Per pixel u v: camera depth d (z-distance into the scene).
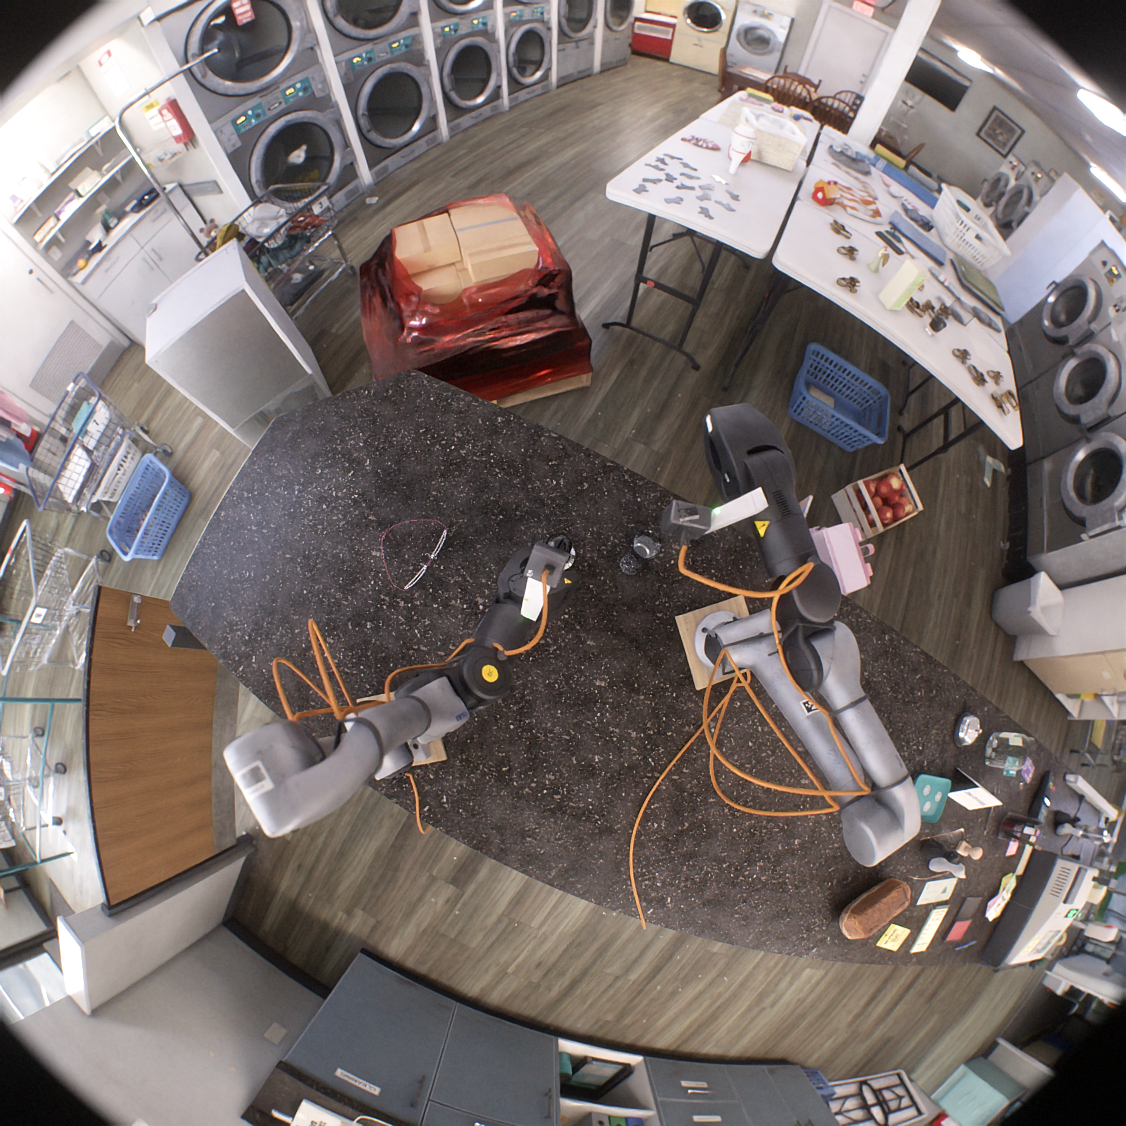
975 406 0.986
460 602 0.736
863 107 1.246
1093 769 1.313
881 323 1.019
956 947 0.502
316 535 0.761
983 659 1.585
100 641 0.738
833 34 1.827
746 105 1.467
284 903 1.321
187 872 0.924
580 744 0.685
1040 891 0.424
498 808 0.657
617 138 2.529
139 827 0.763
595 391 1.867
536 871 0.630
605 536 0.763
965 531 1.749
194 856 0.987
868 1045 0.974
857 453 1.829
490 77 2.201
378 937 1.310
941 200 1.137
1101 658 0.915
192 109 0.791
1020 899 0.478
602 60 2.940
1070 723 1.442
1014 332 1.802
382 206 2.259
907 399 1.841
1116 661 0.823
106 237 1.245
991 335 1.067
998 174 1.616
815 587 0.403
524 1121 0.565
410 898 1.371
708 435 0.491
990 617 1.637
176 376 1.121
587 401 1.854
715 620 0.704
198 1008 0.624
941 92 1.612
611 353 1.918
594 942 1.332
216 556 0.750
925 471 1.823
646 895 0.617
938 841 0.606
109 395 1.953
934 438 1.877
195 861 0.984
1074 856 0.492
